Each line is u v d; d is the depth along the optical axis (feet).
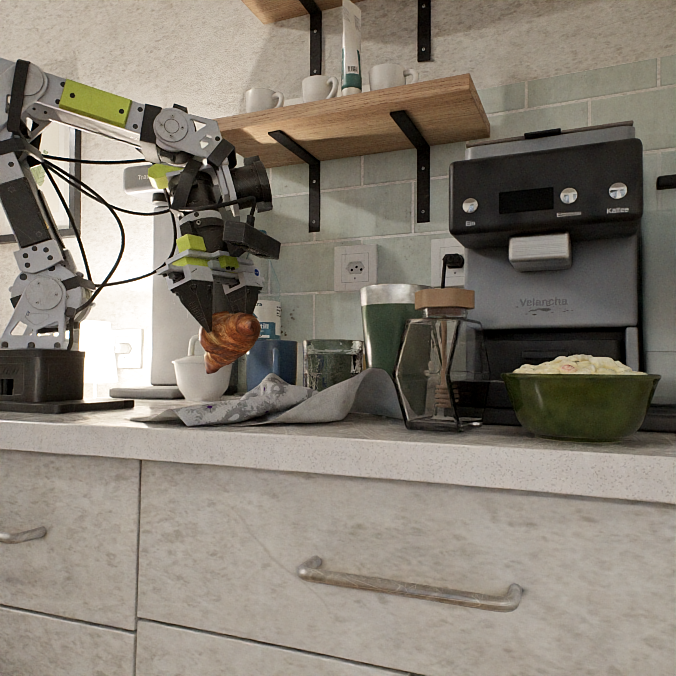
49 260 2.514
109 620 1.888
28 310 2.491
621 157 1.875
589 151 1.911
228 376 3.199
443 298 1.714
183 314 3.657
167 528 1.822
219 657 1.733
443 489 1.510
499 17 3.486
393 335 2.217
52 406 2.278
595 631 1.367
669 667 1.311
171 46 4.378
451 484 1.503
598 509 1.375
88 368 3.616
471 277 2.328
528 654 1.418
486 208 2.025
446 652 1.490
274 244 2.776
